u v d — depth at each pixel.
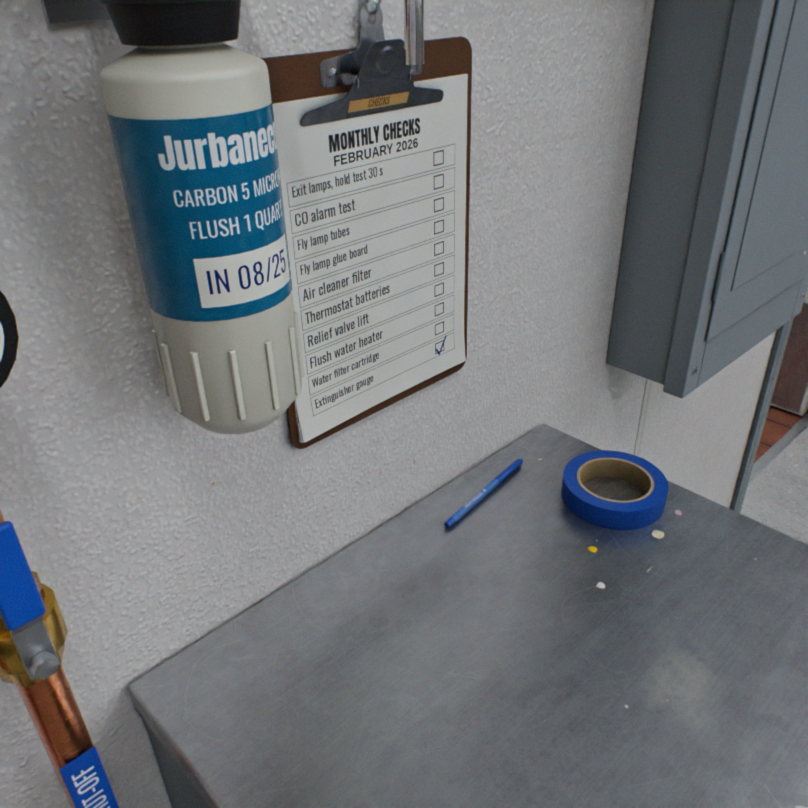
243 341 0.433
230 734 0.572
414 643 0.645
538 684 0.605
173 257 0.403
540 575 0.713
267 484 0.651
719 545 0.744
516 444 0.909
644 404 1.164
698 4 0.761
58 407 0.490
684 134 0.822
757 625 0.653
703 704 0.585
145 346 0.519
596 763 0.544
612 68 0.784
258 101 0.385
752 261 0.925
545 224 0.802
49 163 0.432
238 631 0.661
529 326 0.854
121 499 0.551
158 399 0.542
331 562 0.735
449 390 0.790
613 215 0.895
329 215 0.579
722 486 1.637
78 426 0.505
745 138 0.796
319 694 0.602
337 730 0.573
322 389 0.642
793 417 2.611
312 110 0.529
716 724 0.570
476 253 0.738
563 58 0.722
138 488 0.558
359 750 0.558
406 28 0.361
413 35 0.361
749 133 0.794
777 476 2.317
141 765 0.669
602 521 0.768
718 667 0.615
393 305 0.667
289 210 0.551
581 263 0.883
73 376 0.490
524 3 0.657
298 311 0.592
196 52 0.368
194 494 0.598
